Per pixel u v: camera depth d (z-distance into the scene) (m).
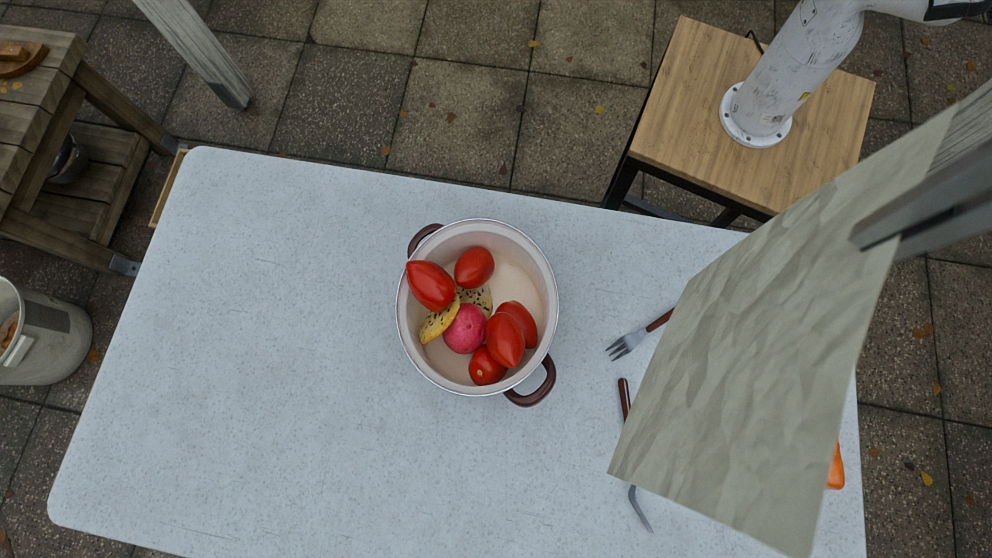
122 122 1.474
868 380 1.324
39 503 1.342
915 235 0.170
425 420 0.637
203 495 0.623
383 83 1.704
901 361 1.335
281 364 0.669
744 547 0.573
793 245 0.259
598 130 1.602
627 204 1.386
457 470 0.616
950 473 1.248
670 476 0.272
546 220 0.712
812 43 0.558
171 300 0.706
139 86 1.757
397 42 1.756
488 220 0.603
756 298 0.266
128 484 0.632
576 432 0.623
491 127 1.626
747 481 0.197
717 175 0.716
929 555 1.194
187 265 0.721
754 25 1.697
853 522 0.575
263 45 1.785
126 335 0.693
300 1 1.839
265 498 0.618
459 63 1.712
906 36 1.651
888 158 0.223
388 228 0.722
